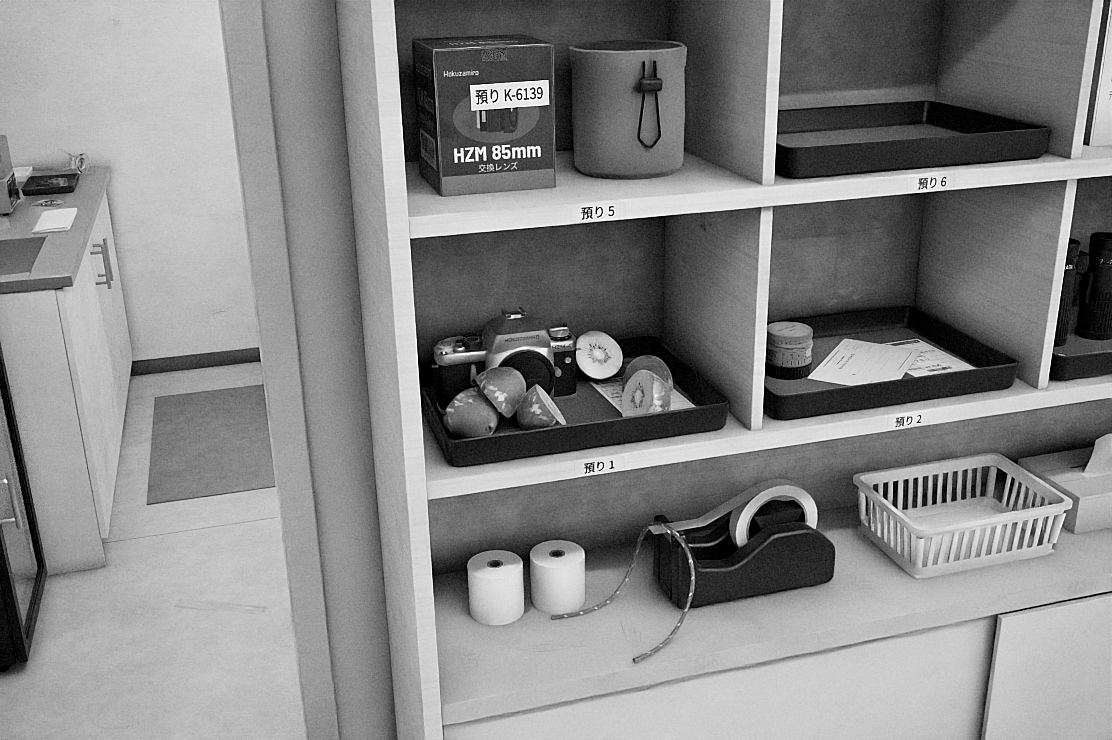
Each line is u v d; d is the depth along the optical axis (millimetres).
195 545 3235
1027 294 1197
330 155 1150
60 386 2935
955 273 1312
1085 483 1413
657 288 1293
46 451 2981
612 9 1170
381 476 1209
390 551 1213
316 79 1121
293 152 1139
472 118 992
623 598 1284
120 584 3048
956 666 1310
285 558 1333
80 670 2694
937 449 1486
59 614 2919
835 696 1272
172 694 2603
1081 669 1347
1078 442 1551
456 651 1195
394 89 897
